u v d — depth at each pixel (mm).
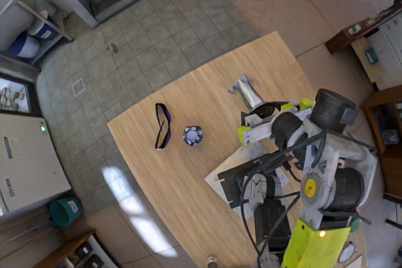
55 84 1414
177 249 1359
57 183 1181
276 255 226
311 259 139
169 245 1360
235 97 542
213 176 515
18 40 987
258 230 286
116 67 1416
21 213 856
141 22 1433
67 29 1439
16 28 781
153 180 533
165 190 532
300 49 1427
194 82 544
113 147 1390
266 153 515
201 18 1433
